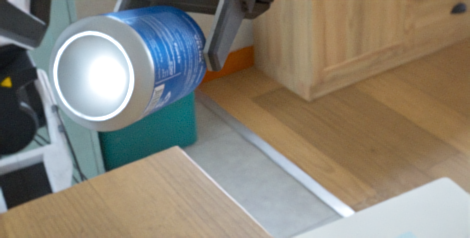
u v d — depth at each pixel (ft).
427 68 9.865
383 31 9.432
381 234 3.098
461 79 9.550
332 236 3.111
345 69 9.299
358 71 9.597
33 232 2.678
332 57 9.125
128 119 1.311
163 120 8.229
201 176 2.924
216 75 9.956
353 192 7.645
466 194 3.286
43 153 3.757
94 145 7.058
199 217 2.704
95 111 1.310
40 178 3.850
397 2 9.356
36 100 3.861
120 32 1.279
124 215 2.738
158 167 2.996
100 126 1.325
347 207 7.423
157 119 8.178
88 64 1.308
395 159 8.100
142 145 8.219
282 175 7.987
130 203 2.800
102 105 1.309
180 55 1.429
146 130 8.161
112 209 2.774
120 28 1.281
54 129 3.801
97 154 7.119
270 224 7.292
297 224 7.264
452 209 3.203
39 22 1.693
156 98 1.342
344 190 7.685
